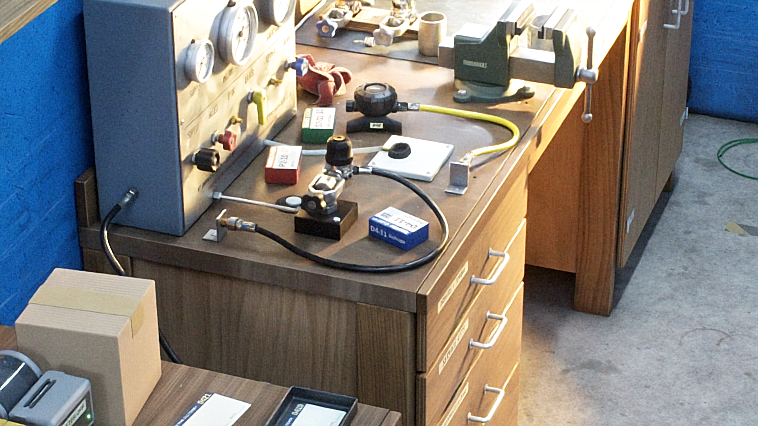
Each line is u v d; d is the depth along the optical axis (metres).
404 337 2.917
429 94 3.478
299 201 3.100
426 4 3.846
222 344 3.068
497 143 3.303
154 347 2.621
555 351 4.353
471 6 3.837
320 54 3.636
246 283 2.991
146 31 2.850
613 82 4.186
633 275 4.651
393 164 3.208
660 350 4.355
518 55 3.433
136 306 2.529
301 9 3.767
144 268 3.052
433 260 2.951
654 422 4.103
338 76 3.460
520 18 3.380
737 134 5.333
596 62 3.863
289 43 3.301
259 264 2.949
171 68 2.867
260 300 2.997
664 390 4.211
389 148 3.247
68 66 2.929
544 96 3.471
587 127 4.263
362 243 2.997
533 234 4.459
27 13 2.310
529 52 3.445
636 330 4.431
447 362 3.078
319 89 3.430
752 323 4.455
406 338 2.916
